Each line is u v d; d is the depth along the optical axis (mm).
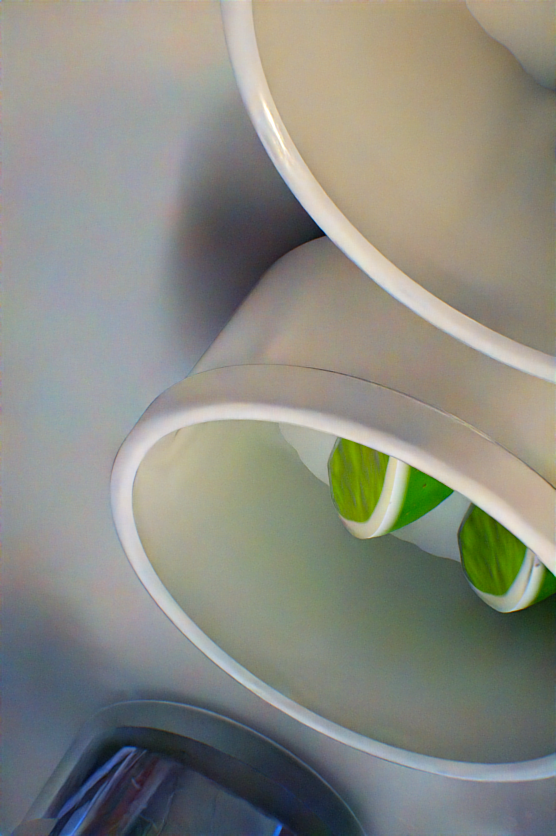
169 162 298
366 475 302
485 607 325
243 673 316
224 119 284
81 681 459
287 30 211
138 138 297
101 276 330
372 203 224
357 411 249
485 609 324
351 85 220
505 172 233
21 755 513
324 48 215
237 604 317
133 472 284
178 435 293
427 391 255
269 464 326
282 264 291
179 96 285
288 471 329
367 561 332
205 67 278
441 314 223
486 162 233
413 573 332
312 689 319
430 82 231
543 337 223
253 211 297
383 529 296
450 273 226
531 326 225
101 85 292
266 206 295
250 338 273
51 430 377
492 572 305
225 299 318
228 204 299
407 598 329
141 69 285
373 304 267
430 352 259
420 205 225
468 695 312
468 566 318
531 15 235
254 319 279
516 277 226
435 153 229
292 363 262
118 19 279
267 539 324
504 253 227
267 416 255
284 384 255
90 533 401
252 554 321
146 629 422
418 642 322
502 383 258
